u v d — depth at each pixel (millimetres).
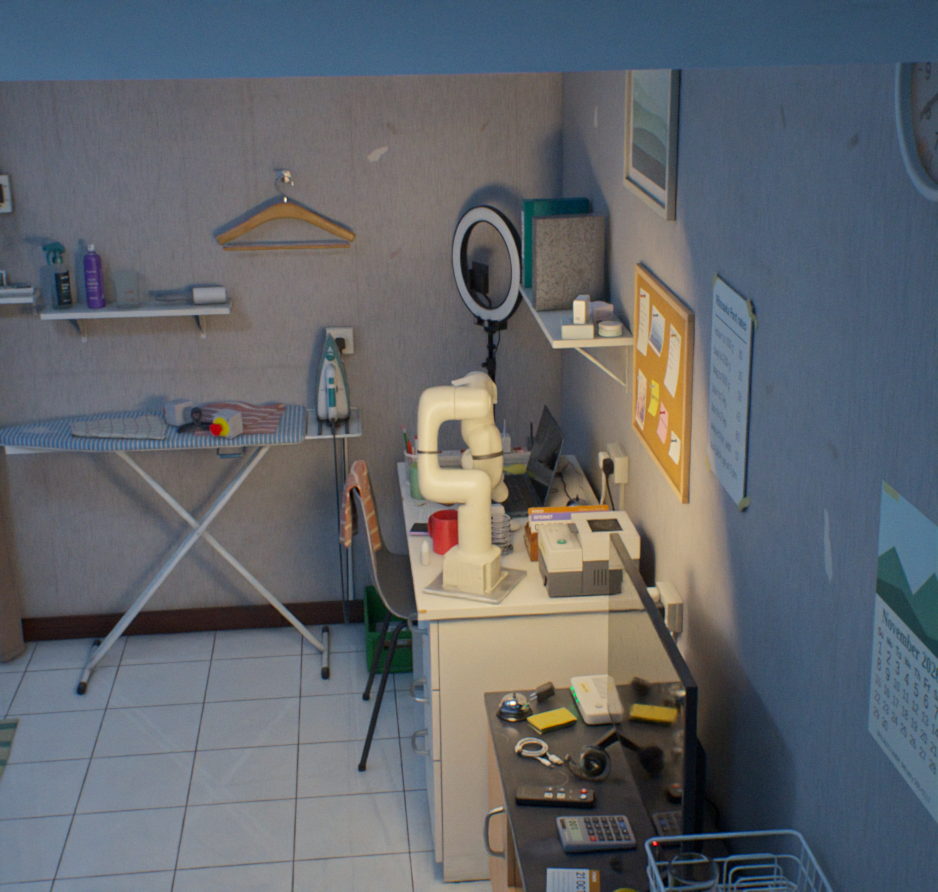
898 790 2067
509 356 5024
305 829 4009
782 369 2515
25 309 4820
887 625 2076
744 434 2746
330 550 5168
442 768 3668
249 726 4550
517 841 2959
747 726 2842
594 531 3727
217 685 4810
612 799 3100
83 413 4940
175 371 4928
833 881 2372
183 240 4804
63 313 4687
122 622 4927
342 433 4661
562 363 5024
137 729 4546
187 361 4922
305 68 926
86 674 4853
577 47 938
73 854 3923
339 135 4754
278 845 3940
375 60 929
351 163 4783
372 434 5058
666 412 3372
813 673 2420
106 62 914
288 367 4961
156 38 913
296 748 4418
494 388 3651
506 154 4823
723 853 2913
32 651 5074
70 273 4800
